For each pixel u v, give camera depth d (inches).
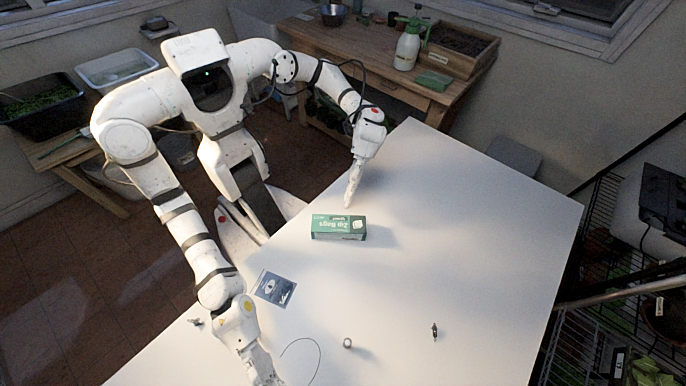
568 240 36.48
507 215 38.70
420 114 80.74
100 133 19.89
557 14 48.03
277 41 71.35
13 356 49.94
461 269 33.42
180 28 71.19
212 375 25.94
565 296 39.05
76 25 55.48
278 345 27.68
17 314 54.31
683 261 26.16
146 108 21.44
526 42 52.52
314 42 59.66
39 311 54.79
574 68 50.12
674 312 33.09
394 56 55.45
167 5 66.14
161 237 65.88
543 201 40.51
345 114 81.85
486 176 43.29
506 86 59.90
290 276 32.16
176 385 25.37
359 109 32.03
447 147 47.28
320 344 27.86
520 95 59.14
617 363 32.37
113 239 65.14
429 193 40.74
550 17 49.54
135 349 51.26
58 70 57.64
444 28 57.62
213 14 75.62
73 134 53.30
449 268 33.45
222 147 30.91
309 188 76.89
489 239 36.17
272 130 92.03
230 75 25.83
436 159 45.33
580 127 55.35
